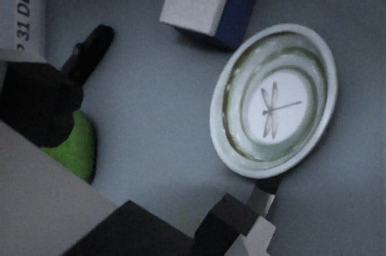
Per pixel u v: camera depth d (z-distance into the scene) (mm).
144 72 365
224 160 268
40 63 88
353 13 228
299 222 255
